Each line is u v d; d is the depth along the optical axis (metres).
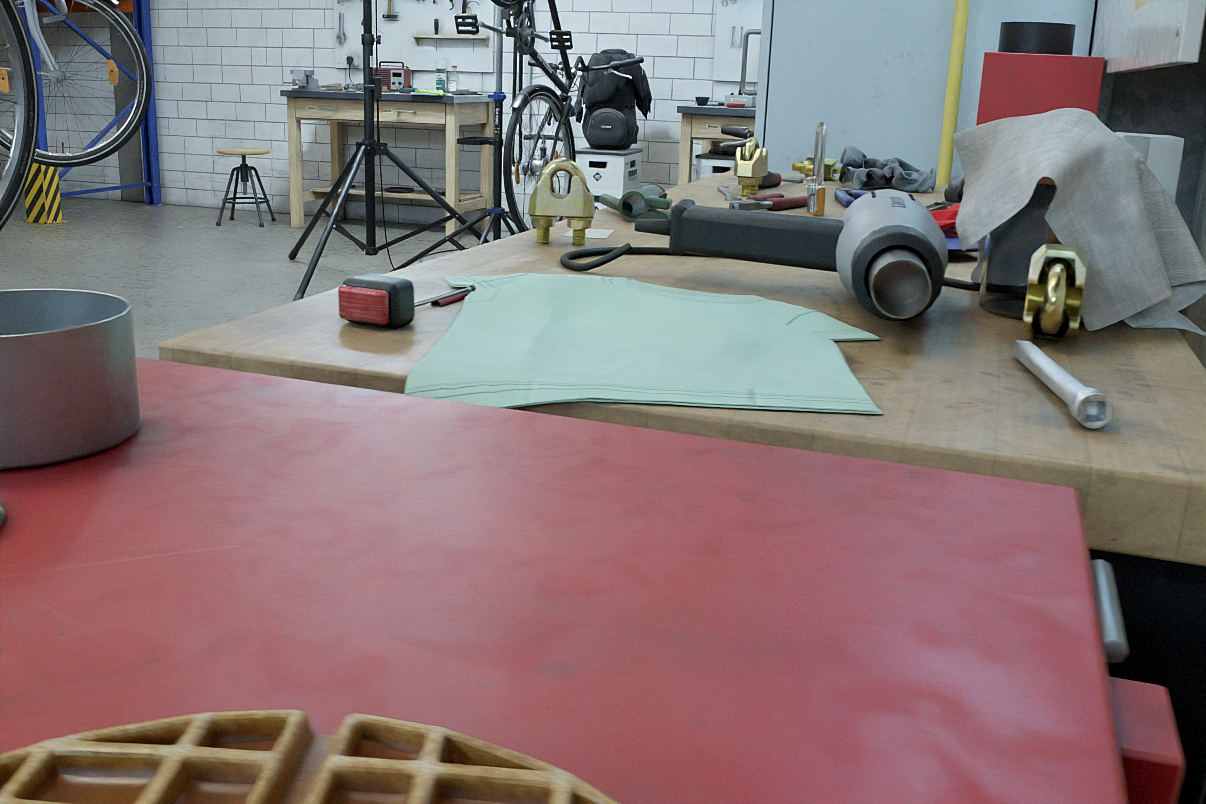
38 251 6.066
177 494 0.384
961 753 0.250
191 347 0.657
